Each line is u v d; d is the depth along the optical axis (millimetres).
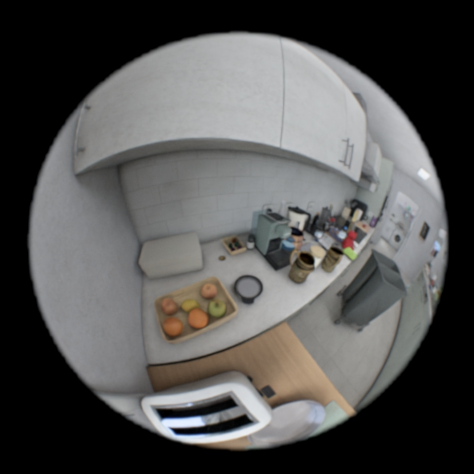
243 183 688
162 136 183
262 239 682
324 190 1059
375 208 1255
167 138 191
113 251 316
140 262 458
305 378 206
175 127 182
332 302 1310
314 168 837
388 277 641
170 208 588
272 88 172
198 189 600
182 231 694
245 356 298
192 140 237
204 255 705
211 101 169
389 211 1895
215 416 61
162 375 196
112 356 107
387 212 1972
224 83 140
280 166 714
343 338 865
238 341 356
